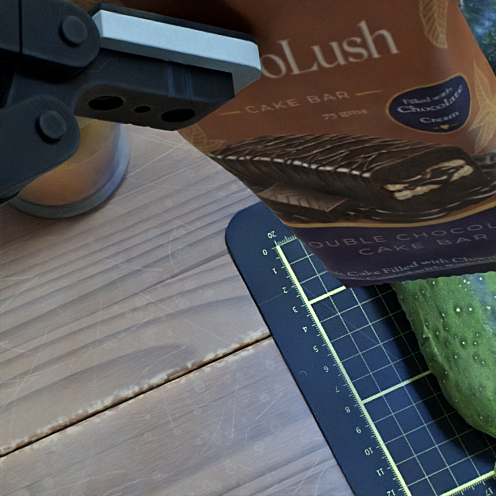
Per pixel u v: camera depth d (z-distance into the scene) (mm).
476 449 587
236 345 609
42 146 230
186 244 626
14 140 227
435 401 595
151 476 589
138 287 620
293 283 616
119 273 622
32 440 598
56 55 236
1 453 596
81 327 614
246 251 622
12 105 228
